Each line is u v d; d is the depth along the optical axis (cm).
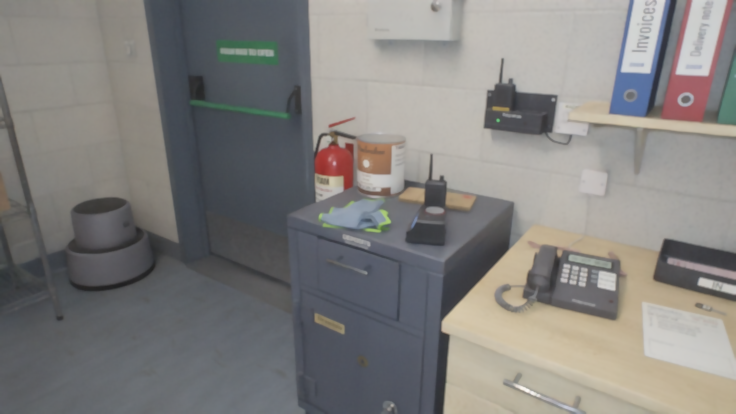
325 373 144.4
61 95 248.5
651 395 77.3
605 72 124.6
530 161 142.7
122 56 252.9
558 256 125.5
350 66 170.5
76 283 246.4
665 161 122.5
